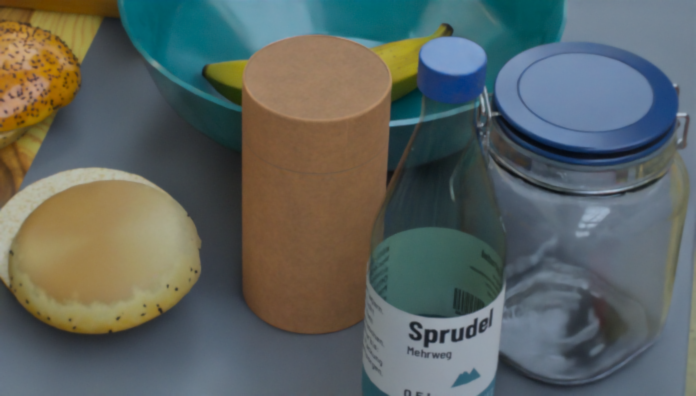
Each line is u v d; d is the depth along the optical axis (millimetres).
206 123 1214
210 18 1351
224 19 1357
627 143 1035
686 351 1156
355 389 1122
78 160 1274
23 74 1268
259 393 1118
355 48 1115
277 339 1152
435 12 1371
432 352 993
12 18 1392
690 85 1358
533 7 1312
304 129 1065
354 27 1380
